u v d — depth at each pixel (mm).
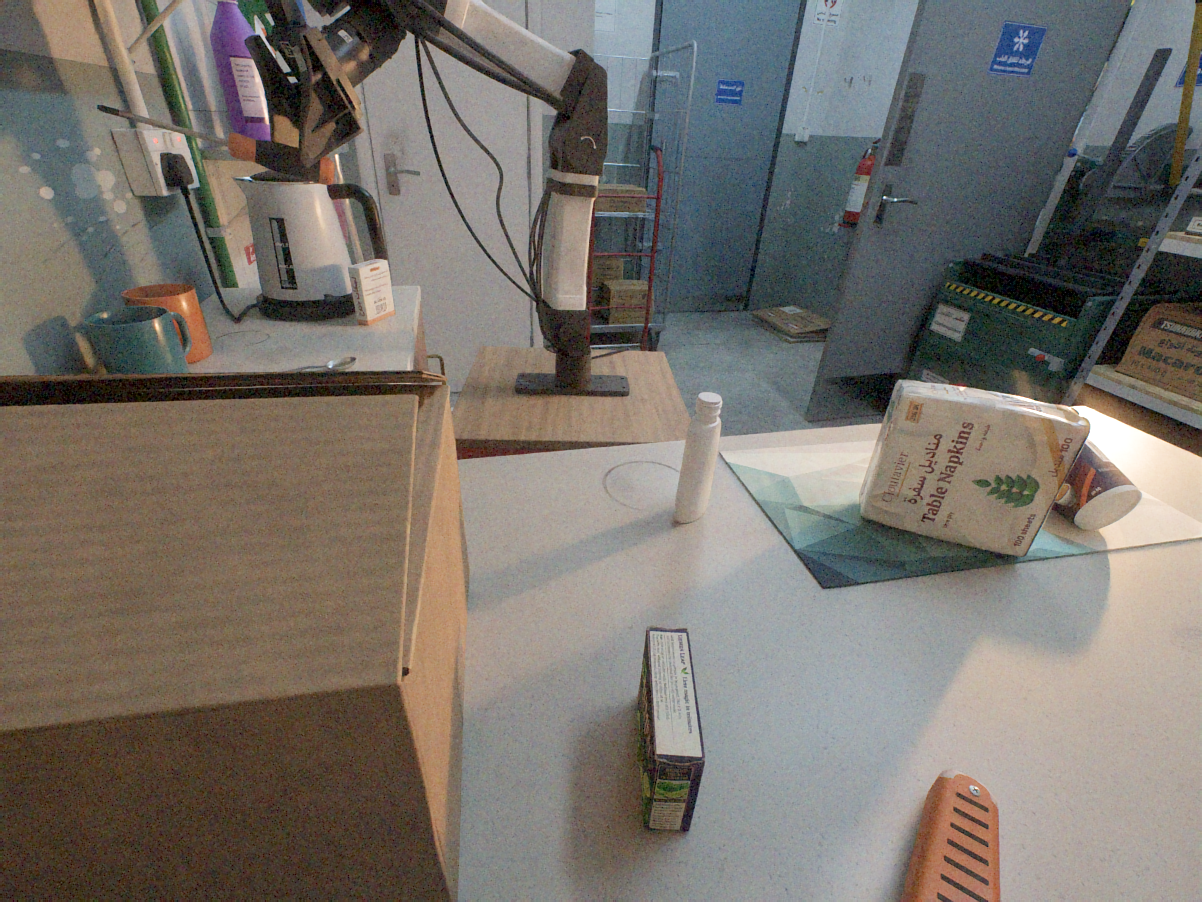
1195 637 456
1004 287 2422
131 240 792
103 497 196
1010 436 478
